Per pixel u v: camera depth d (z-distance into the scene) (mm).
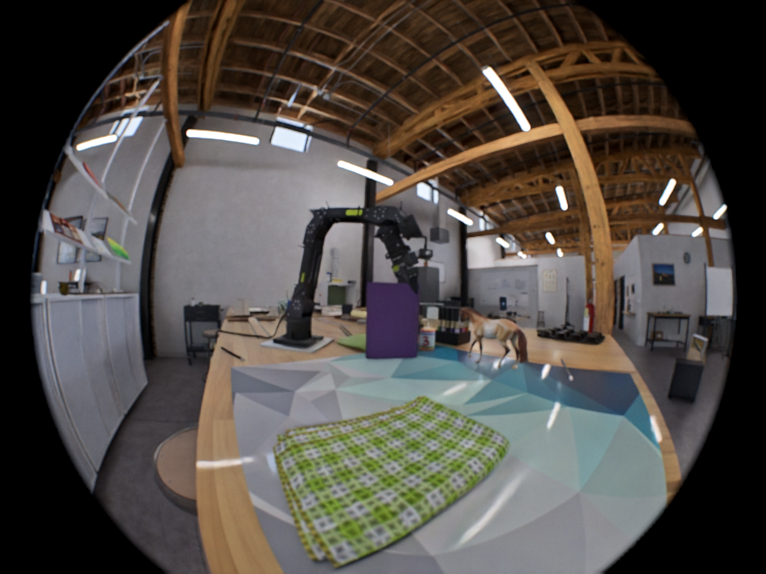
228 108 2573
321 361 547
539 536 56
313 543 70
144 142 1501
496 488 130
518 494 113
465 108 2817
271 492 121
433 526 99
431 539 86
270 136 3338
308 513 97
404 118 4081
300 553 64
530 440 191
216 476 115
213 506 78
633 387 206
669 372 1031
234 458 152
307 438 197
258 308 2095
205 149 2520
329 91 2934
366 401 339
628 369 293
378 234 624
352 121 4008
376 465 162
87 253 1021
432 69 2547
